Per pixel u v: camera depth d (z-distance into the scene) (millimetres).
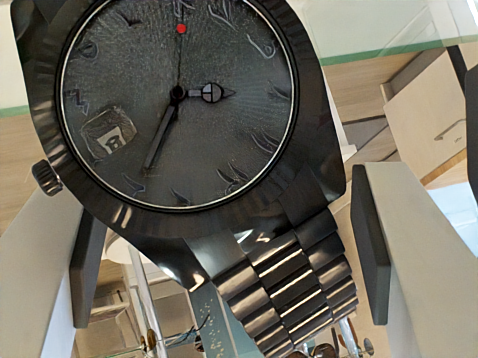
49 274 142
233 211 145
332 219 153
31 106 147
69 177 145
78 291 147
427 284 139
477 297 136
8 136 3535
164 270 146
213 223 145
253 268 153
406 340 135
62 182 145
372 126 4805
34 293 137
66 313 144
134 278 5104
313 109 148
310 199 150
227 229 147
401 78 4171
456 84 3750
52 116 145
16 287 139
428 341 127
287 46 147
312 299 161
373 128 4844
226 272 150
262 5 148
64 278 143
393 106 4147
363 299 5897
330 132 149
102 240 169
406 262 144
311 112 148
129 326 6853
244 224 148
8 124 3430
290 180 147
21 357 124
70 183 145
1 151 3654
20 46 148
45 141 145
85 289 148
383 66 4033
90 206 145
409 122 4065
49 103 145
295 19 149
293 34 148
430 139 3957
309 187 149
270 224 149
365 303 5885
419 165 4055
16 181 4022
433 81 3874
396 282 142
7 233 152
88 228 156
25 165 3874
